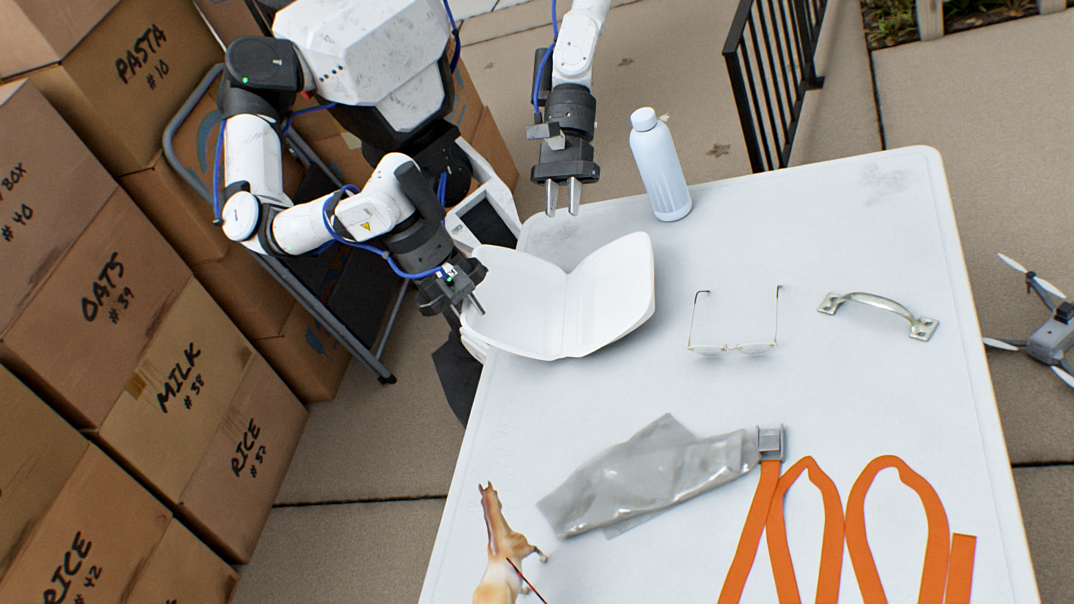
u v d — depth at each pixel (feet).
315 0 5.159
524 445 4.467
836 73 9.909
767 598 3.479
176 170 7.278
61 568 6.209
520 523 4.144
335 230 4.309
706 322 4.610
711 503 3.860
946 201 4.604
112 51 6.959
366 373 9.182
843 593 3.387
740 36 7.132
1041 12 9.297
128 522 6.791
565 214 5.705
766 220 4.988
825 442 3.870
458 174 5.988
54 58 6.471
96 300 6.763
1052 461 6.001
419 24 5.163
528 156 10.979
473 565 4.074
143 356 7.126
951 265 4.301
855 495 3.645
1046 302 6.639
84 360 6.597
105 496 6.626
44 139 6.507
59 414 6.593
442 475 7.838
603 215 5.548
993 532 3.348
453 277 4.322
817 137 9.249
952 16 9.804
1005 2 9.659
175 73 7.567
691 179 9.509
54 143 6.582
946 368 3.913
